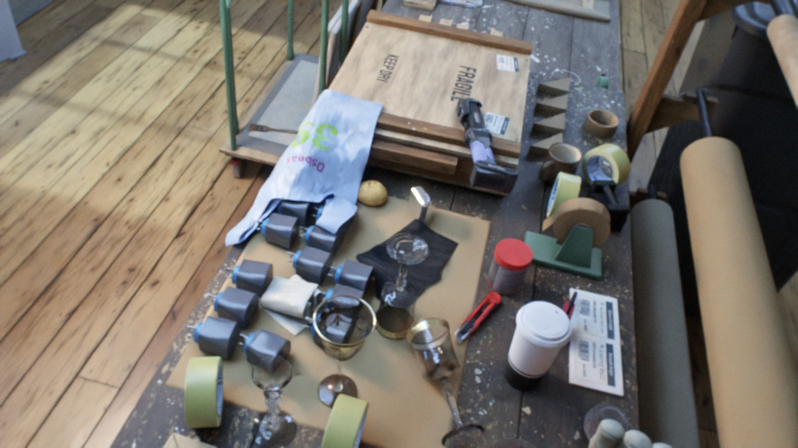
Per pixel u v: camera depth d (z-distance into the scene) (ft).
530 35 7.844
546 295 4.460
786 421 3.322
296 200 4.635
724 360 3.742
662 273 5.737
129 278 7.815
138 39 11.812
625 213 4.887
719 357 3.792
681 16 5.431
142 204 8.747
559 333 3.518
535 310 3.614
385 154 4.944
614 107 6.345
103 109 10.178
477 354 4.041
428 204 4.706
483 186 4.390
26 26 11.723
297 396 3.694
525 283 4.520
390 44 5.978
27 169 9.000
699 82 7.068
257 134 9.193
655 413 4.759
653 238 6.082
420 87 5.495
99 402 6.620
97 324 7.295
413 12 7.954
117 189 8.905
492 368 3.977
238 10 13.015
